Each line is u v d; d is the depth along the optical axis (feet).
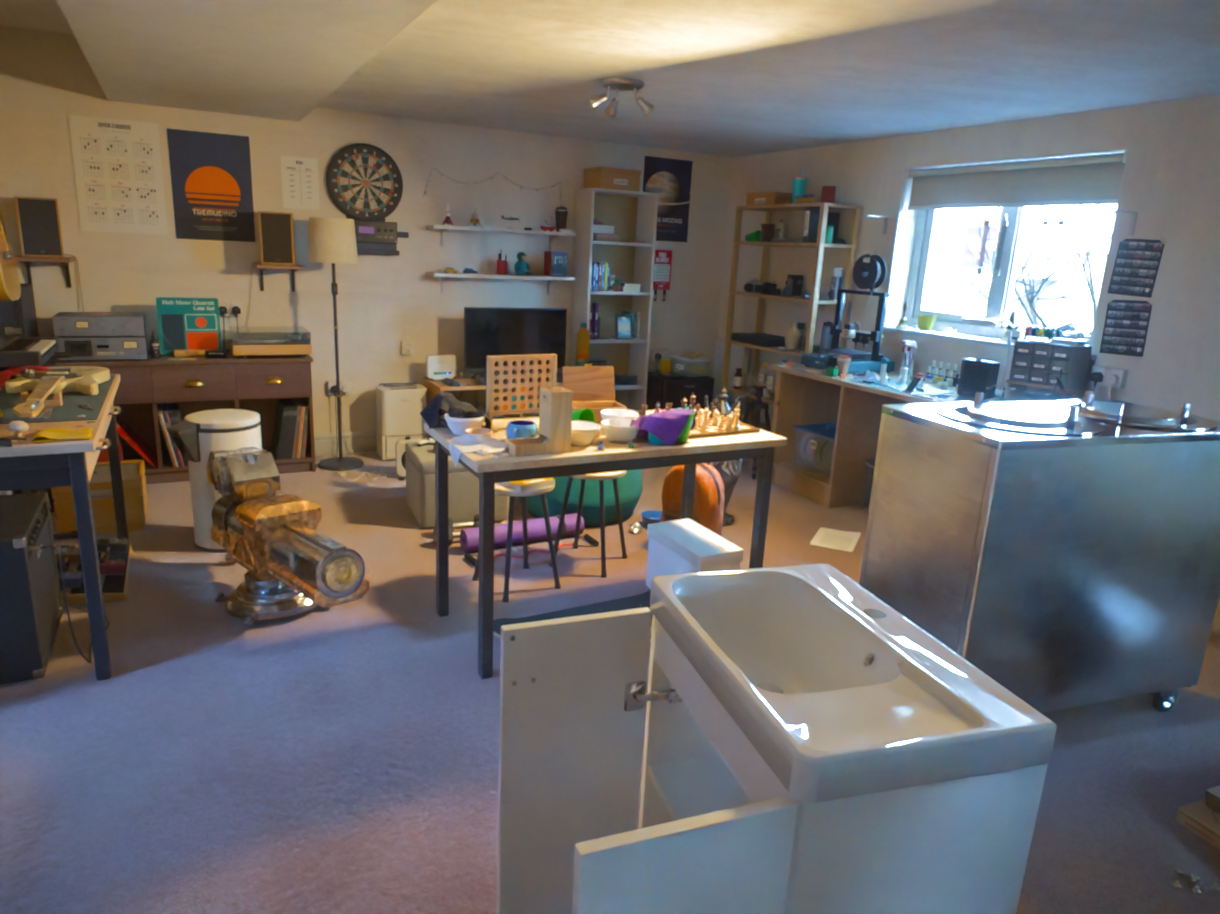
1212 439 7.457
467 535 12.049
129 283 14.921
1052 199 13.120
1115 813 6.999
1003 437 6.761
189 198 15.023
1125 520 7.359
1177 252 11.398
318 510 9.693
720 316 21.193
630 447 8.863
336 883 5.835
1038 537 7.051
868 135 15.804
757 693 3.295
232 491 10.022
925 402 12.851
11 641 7.990
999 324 14.559
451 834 6.373
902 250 15.999
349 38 8.910
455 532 12.491
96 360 13.945
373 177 16.335
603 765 4.578
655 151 19.229
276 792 6.755
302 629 9.577
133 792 6.672
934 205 15.134
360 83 13.021
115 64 10.953
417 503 13.240
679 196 19.818
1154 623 7.866
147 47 9.833
